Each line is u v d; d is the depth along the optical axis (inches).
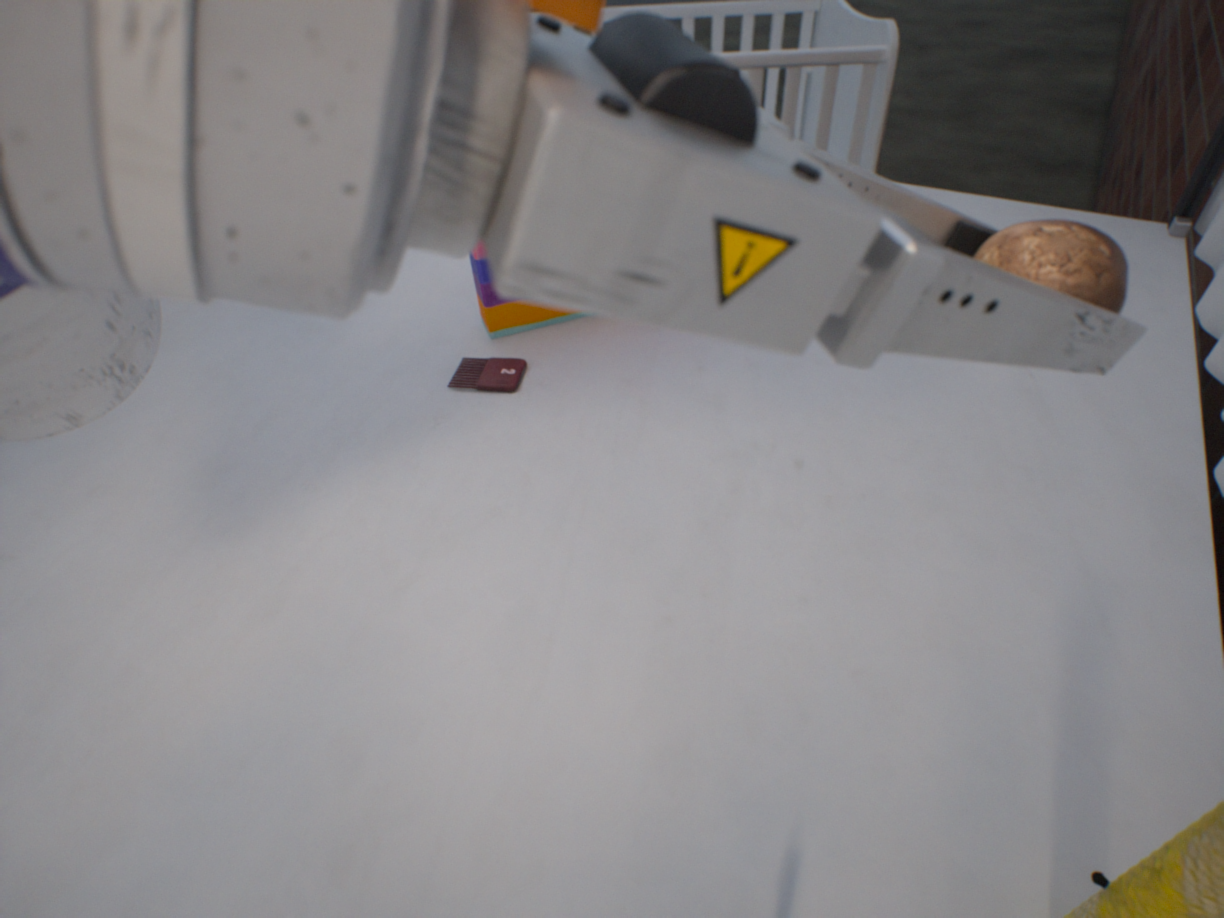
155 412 26.67
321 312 5.38
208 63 3.67
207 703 17.48
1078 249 8.28
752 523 21.25
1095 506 21.18
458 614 19.21
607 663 17.91
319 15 3.75
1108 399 24.96
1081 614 18.37
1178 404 24.60
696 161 4.79
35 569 21.01
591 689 17.39
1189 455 22.66
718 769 15.78
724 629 18.52
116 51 3.48
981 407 24.89
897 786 15.32
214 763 16.32
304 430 25.46
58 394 8.94
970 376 26.28
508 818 15.17
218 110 3.80
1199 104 61.58
